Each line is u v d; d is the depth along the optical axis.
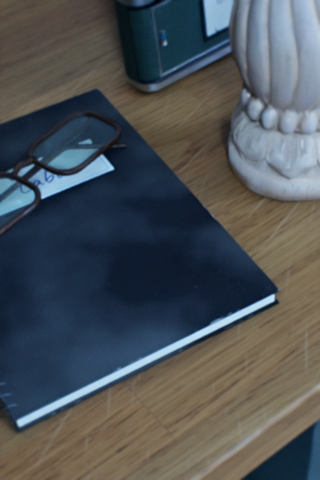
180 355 0.420
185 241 0.459
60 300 0.435
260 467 0.587
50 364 0.407
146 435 0.390
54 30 0.634
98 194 0.489
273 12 0.416
